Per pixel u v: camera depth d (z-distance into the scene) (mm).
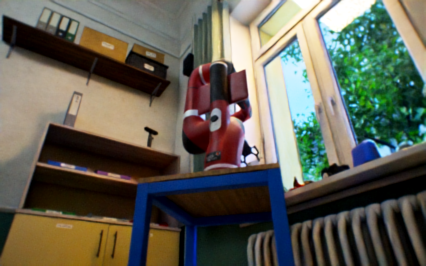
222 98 1150
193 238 1135
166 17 3644
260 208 1073
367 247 1004
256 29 2702
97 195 2329
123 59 2753
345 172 1112
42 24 2449
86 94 2685
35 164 1863
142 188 811
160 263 1987
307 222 1234
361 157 1149
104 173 2096
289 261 620
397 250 883
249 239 1506
